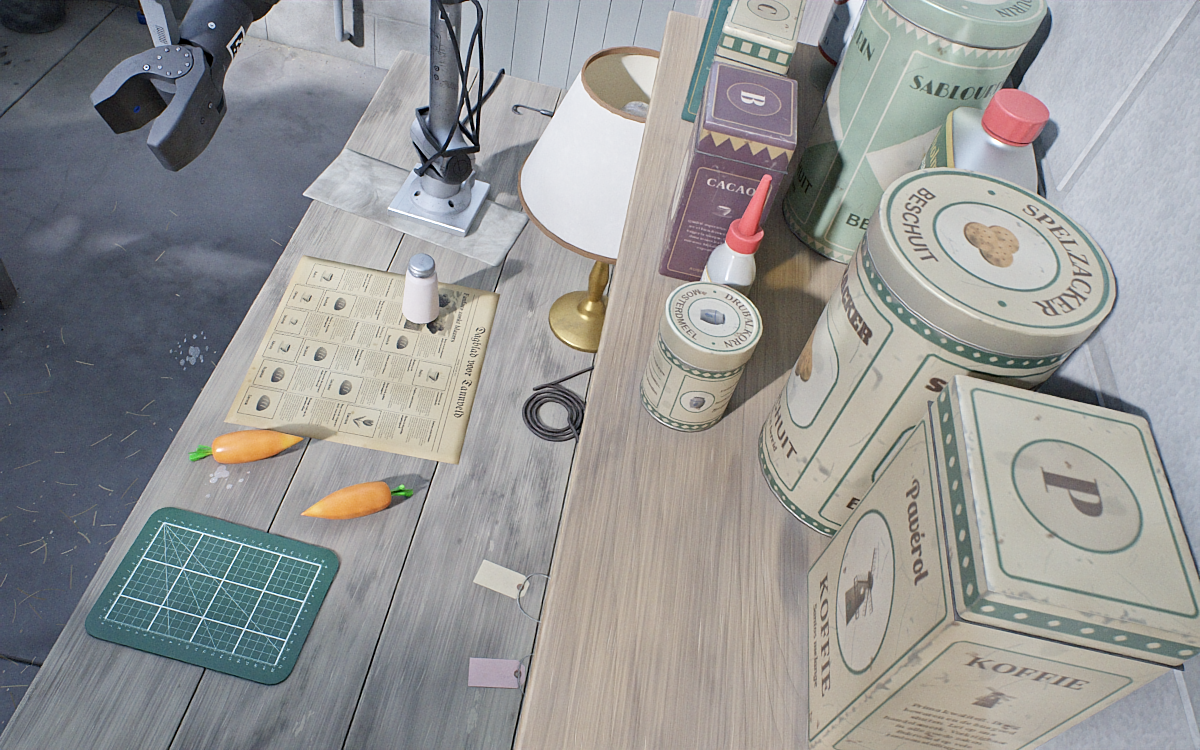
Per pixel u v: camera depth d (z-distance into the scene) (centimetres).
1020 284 39.9
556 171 113.0
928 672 35.5
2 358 222.0
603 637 45.9
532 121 175.4
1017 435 35.2
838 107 62.0
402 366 131.5
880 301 41.4
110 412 217.4
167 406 221.1
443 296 141.7
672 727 43.5
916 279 39.0
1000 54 55.0
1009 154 50.0
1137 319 42.1
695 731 43.6
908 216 41.8
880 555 40.2
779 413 52.1
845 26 78.0
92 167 269.7
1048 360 40.0
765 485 53.7
